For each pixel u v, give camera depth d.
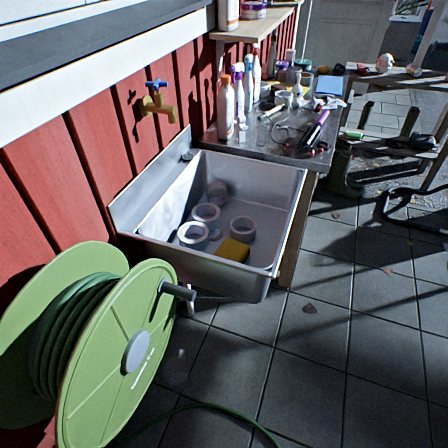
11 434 0.685
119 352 0.592
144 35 0.801
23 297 0.528
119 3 0.739
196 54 1.116
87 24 0.640
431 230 2.106
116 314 0.543
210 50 1.236
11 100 0.511
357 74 2.134
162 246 0.850
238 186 1.260
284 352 1.511
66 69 0.599
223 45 1.242
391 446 1.231
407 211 2.294
